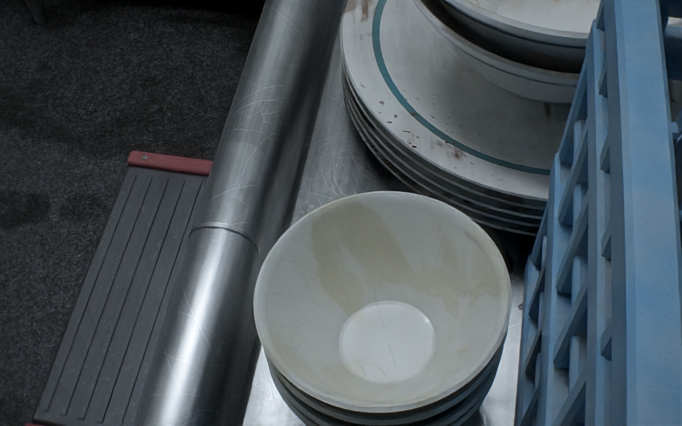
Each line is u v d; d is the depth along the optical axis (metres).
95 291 0.960
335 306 0.427
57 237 1.565
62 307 1.480
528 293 0.471
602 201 0.277
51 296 1.494
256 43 0.524
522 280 0.497
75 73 1.802
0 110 1.752
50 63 1.823
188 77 1.781
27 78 1.801
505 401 0.456
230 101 1.738
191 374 0.398
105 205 1.602
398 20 0.550
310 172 0.547
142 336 0.926
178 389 0.393
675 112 0.502
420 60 0.539
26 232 1.573
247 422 0.454
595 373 0.246
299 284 0.413
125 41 1.851
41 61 1.828
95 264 0.980
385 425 0.359
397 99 0.503
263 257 0.474
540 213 0.472
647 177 0.239
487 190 0.472
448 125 0.497
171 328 0.414
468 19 0.430
